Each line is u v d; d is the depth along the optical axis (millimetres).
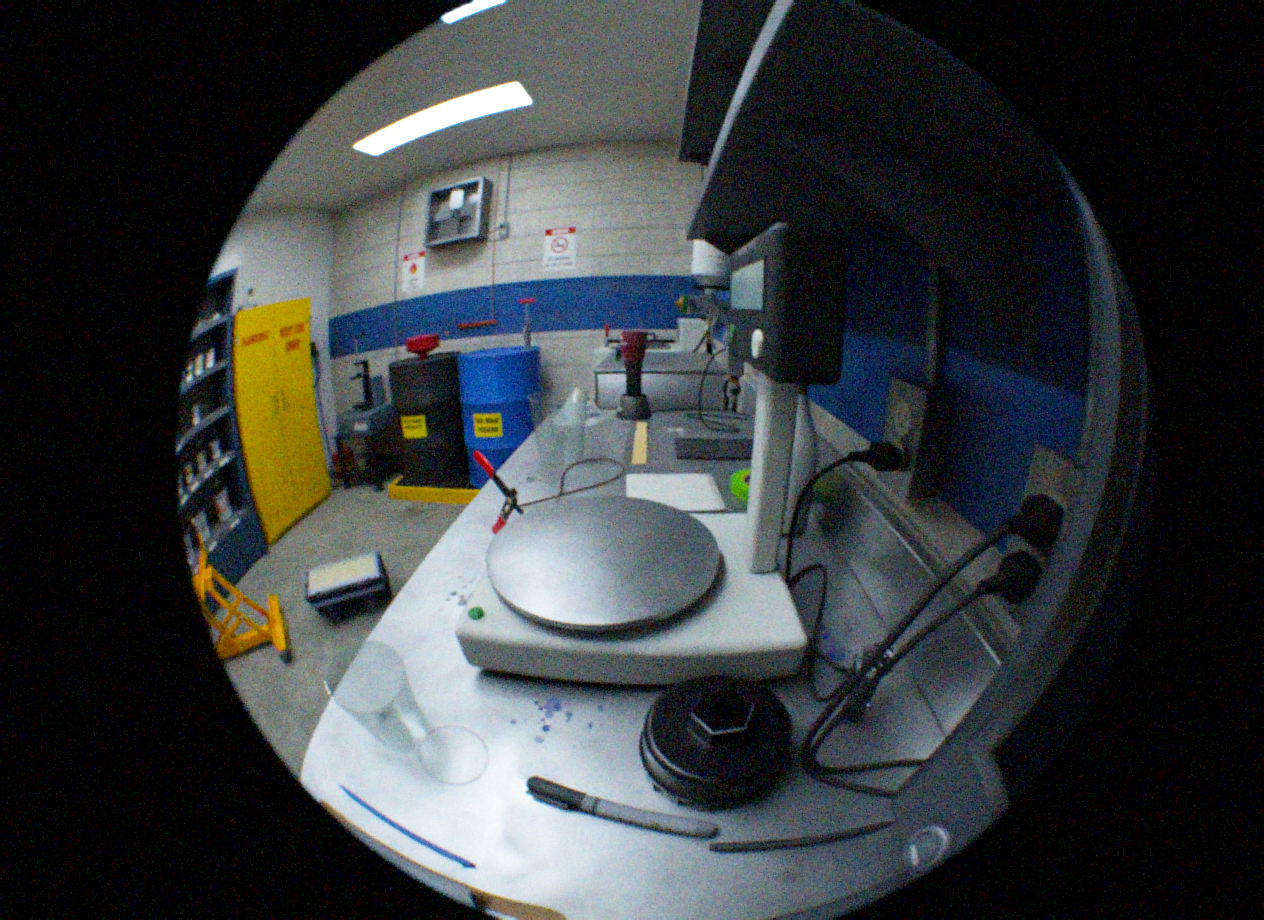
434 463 2598
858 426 561
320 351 2689
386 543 2063
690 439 997
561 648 307
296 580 1514
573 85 1466
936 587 169
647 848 175
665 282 2810
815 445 551
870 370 516
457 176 2411
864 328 523
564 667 314
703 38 347
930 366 345
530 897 109
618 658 309
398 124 1305
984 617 259
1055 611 62
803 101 147
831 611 427
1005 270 202
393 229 2513
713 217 489
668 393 1466
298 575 1561
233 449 1348
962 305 299
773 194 353
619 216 2629
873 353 503
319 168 1267
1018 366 231
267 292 1712
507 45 888
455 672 321
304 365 2103
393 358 2912
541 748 258
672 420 1172
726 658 311
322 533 2031
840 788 212
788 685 330
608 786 230
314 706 833
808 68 109
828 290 241
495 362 2358
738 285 356
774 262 241
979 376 288
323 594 1258
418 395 2410
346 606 1458
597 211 2609
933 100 95
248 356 1403
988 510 277
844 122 162
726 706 247
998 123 75
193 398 896
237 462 1379
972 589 285
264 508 1668
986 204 184
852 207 348
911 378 412
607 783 232
